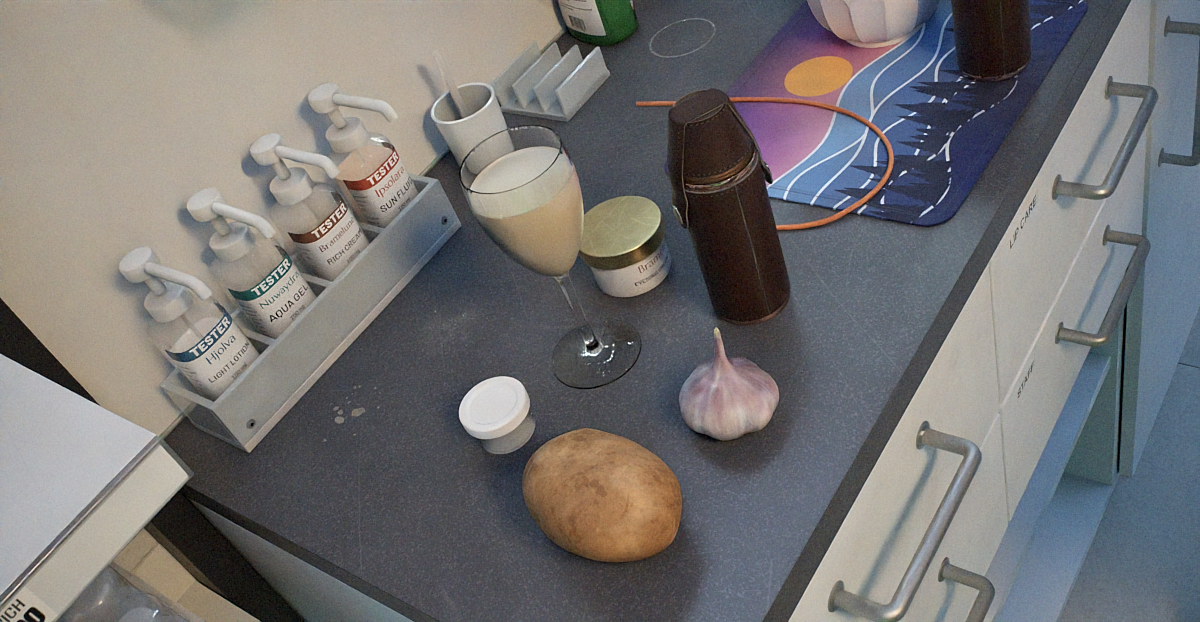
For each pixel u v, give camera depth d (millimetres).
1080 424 1238
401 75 928
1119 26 879
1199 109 1058
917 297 689
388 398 776
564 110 1034
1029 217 790
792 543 592
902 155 787
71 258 735
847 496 622
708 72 947
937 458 746
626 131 922
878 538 686
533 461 618
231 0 787
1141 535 1499
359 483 725
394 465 726
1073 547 1415
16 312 713
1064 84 791
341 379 806
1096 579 1476
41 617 486
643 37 1024
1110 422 1372
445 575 649
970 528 854
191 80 776
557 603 611
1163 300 1337
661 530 577
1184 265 1411
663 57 988
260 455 775
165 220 785
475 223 895
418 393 770
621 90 970
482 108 897
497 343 781
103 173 740
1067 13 845
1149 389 1402
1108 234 994
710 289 709
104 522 502
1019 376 868
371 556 677
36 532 495
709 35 990
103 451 522
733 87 915
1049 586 1388
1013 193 741
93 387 769
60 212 722
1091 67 829
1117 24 865
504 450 705
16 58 677
